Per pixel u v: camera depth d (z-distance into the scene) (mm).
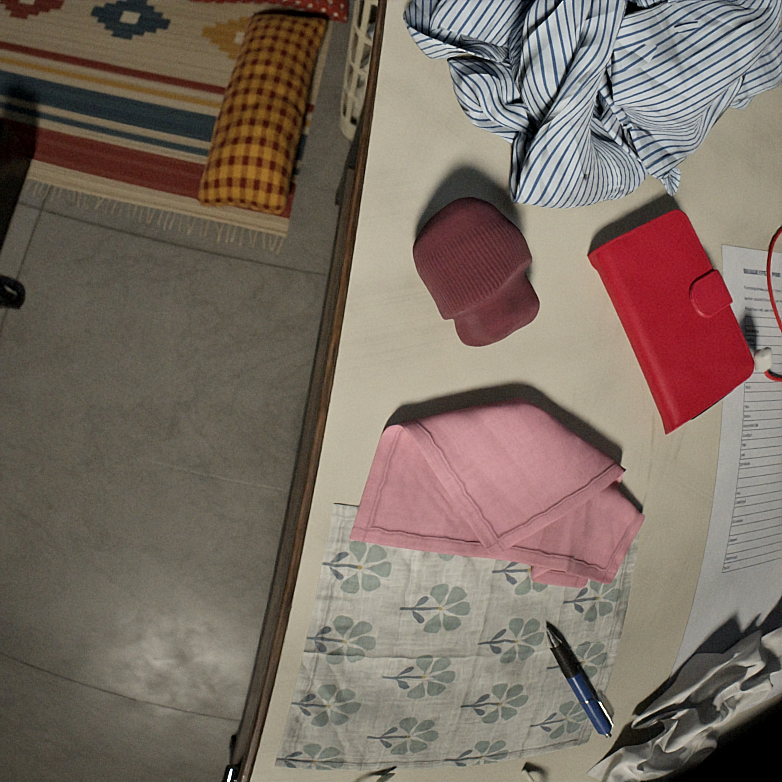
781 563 249
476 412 331
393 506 306
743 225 434
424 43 479
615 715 190
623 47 415
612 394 353
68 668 614
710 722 136
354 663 239
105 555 777
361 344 371
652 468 318
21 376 953
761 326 379
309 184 1246
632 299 378
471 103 463
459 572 279
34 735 481
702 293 372
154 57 1389
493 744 188
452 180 446
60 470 861
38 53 1366
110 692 596
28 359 974
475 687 224
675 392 336
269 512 862
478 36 494
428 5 530
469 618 258
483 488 309
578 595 263
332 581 275
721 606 237
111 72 1355
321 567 281
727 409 340
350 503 308
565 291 399
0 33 1389
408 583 275
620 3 410
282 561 693
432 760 183
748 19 406
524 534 285
